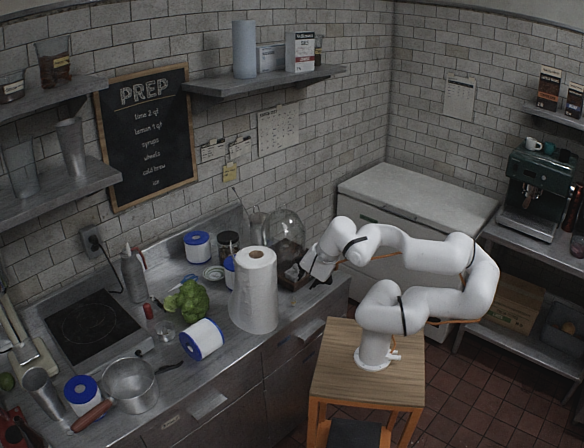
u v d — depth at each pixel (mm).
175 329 1361
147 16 1263
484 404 2003
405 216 2190
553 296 2333
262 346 1325
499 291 2192
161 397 1104
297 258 1317
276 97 1899
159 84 1401
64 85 991
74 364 1103
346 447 1601
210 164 1750
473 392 2090
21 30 944
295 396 1668
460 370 2247
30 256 1240
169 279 1604
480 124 2308
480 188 2475
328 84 2150
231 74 1595
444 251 995
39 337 1222
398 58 2508
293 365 1547
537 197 1777
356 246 1112
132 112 1362
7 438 864
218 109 1673
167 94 1444
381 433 1758
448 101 2390
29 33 970
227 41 1569
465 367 2264
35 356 1077
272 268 1245
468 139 2406
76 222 1352
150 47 1327
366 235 1144
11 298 1215
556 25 1709
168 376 1177
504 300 2142
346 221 1152
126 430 987
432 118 2525
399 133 2744
